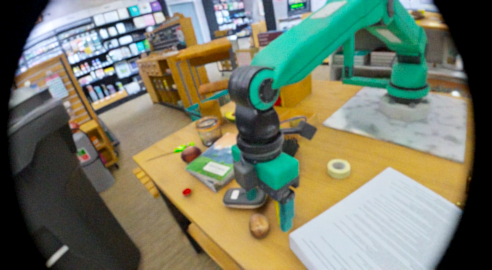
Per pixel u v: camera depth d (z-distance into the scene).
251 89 0.230
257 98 0.236
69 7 3.957
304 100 0.955
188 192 0.567
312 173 0.544
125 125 3.526
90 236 0.854
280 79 0.239
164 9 5.167
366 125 0.657
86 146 1.781
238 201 0.484
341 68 2.424
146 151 0.862
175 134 0.944
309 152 0.622
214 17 6.182
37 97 0.643
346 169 0.502
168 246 1.288
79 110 2.138
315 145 0.645
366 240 0.330
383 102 0.675
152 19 5.165
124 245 1.101
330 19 0.265
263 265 0.368
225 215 0.489
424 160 0.481
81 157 1.761
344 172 0.495
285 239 0.404
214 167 0.581
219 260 0.901
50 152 0.692
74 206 0.796
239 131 0.278
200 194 0.569
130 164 2.310
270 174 0.262
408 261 0.278
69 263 0.808
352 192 0.462
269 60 0.255
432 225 0.312
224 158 0.609
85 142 1.775
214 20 6.250
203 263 1.144
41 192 0.670
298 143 0.674
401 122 0.625
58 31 3.738
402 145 0.544
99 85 4.848
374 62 1.902
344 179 0.501
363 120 0.686
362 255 0.311
